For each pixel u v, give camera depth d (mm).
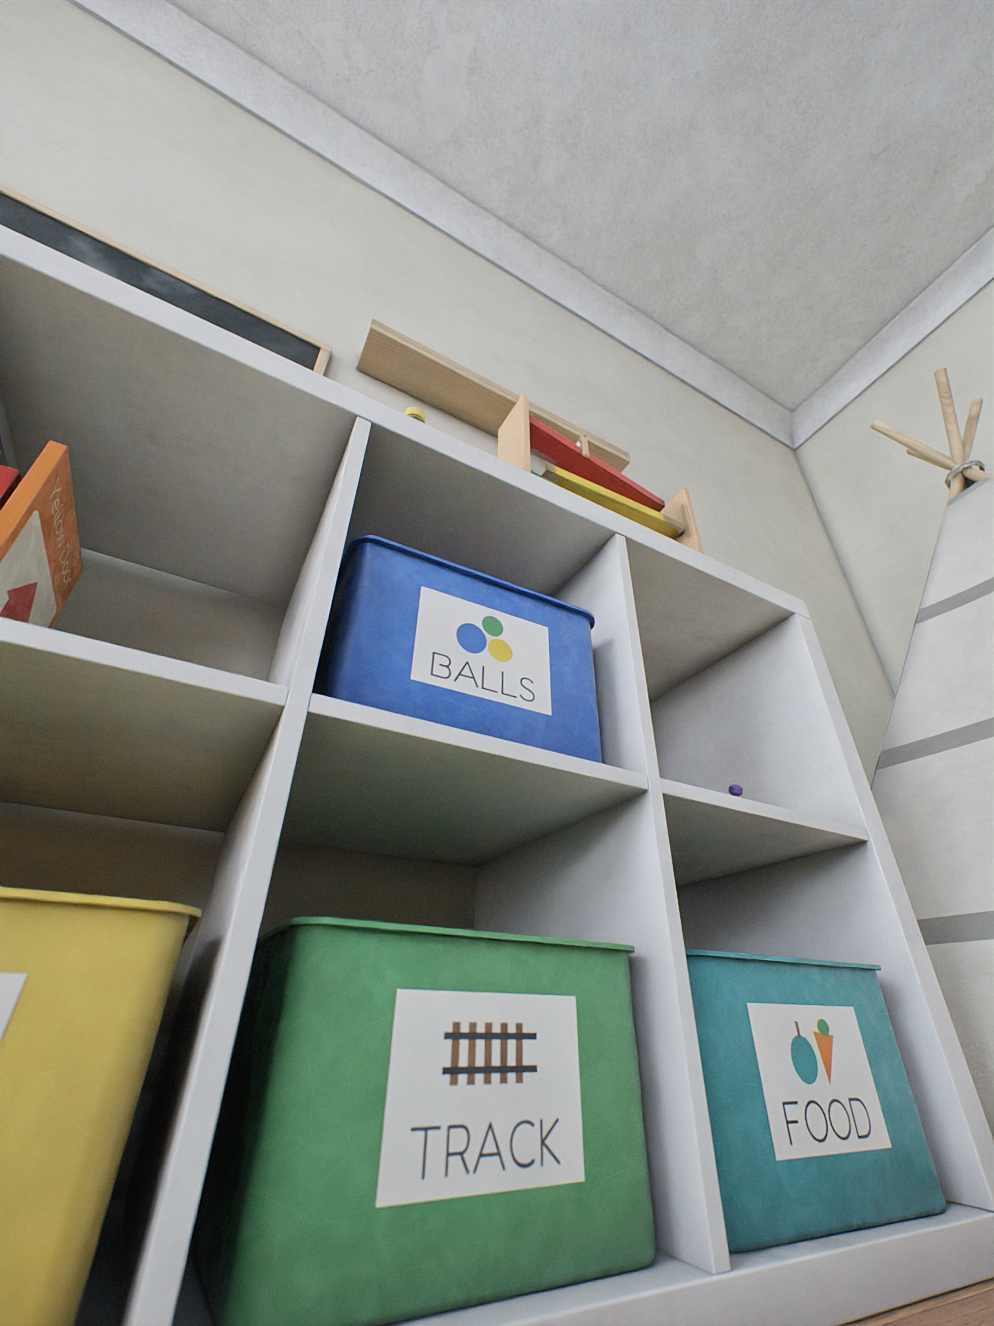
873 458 2193
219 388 588
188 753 500
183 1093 326
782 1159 463
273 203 1470
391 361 1294
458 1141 364
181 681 395
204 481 690
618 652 673
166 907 339
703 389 2332
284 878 742
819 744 797
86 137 1239
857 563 2133
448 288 1711
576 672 620
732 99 1664
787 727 850
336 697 477
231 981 328
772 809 641
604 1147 408
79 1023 302
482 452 689
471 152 1772
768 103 1670
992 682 975
